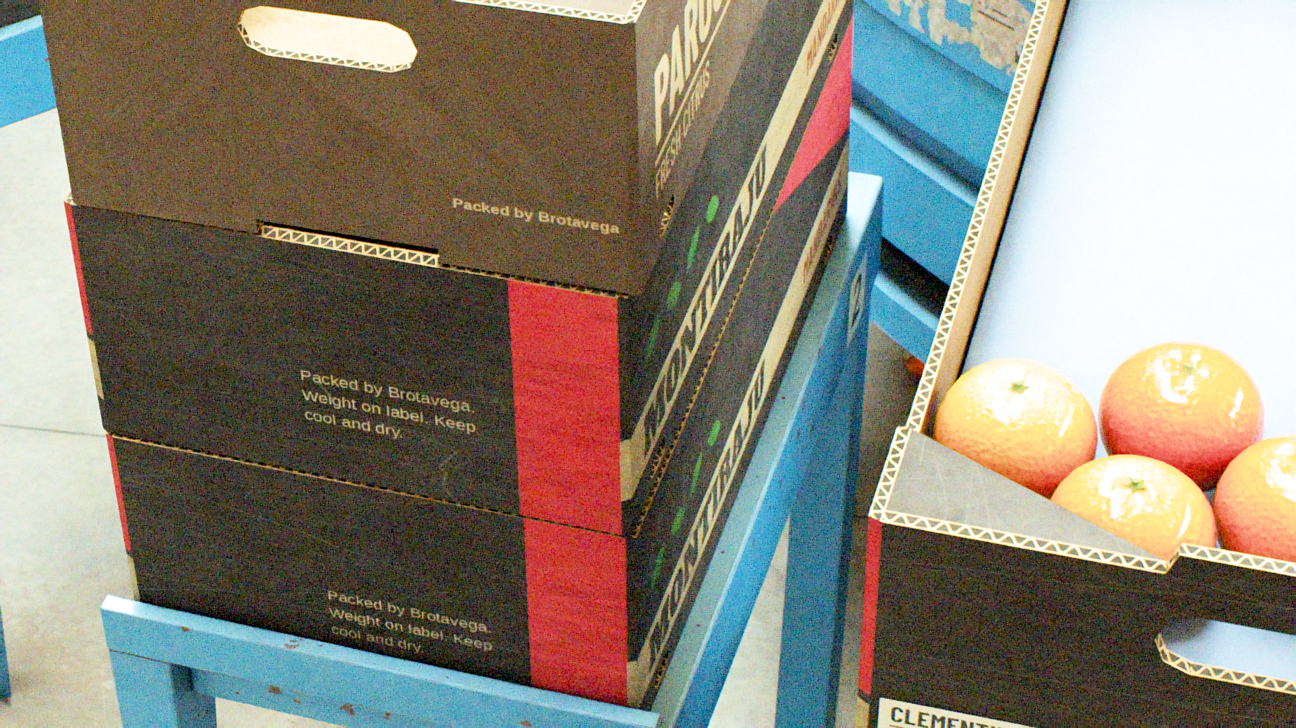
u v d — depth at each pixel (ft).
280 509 5.381
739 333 5.583
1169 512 3.345
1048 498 3.515
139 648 5.730
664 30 4.576
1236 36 4.277
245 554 5.499
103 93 4.906
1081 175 4.077
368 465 5.218
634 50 4.425
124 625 5.703
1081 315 3.857
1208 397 3.475
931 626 3.434
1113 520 3.350
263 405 5.230
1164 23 4.323
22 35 7.928
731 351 5.542
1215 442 3.469
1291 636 3.380
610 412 4.897
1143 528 3.337
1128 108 4.178
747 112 5.323
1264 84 4.181
